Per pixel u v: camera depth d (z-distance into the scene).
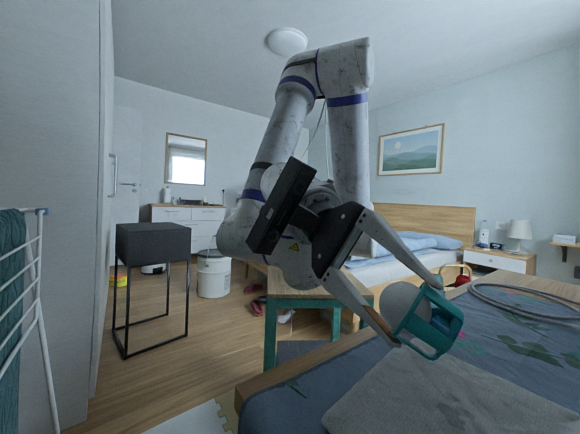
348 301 0.245
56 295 0.956
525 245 2.381
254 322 1.872
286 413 0.189
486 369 0.260
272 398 0.202
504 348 0.301
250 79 3.061
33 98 0.895
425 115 3.176
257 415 0.188
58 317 0.964
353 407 0.190
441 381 0.232
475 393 0.219
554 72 2.271
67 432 0.987
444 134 2.980
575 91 2.168
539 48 2.254
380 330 0.207
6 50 0.855
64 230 0.958
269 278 1.014
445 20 1.944
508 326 0.357
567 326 0.360
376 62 2.547
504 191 2.513
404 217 3.332
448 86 2.964
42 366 0.948
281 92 0.719
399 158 3.451
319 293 0.878
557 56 2.261
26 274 0.907
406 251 0.214
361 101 0.726
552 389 0.240
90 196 0.997
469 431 0.183
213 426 1.012
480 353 0.286
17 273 0.608
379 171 3.714
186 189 3.755
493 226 2.578
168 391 1.188
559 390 0.239
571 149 2.172
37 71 0.898
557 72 2.256
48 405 0.965
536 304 0.448
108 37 1.213
